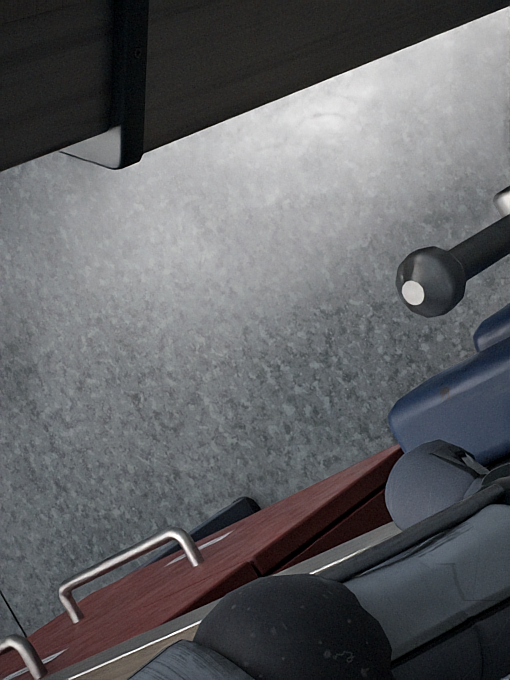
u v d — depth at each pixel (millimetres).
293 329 1946
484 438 566
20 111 715
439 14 984
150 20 761
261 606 168
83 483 2238
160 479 2152
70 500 2263
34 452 2274
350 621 168
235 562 1343
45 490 2286
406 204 1802
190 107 807
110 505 2221
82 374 2172
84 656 1307
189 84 801
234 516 2035
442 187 1769
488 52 1687
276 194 1898
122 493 2201
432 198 1780
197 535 1985
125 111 763
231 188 1932
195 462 2106
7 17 683
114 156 774
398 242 1823
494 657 175
